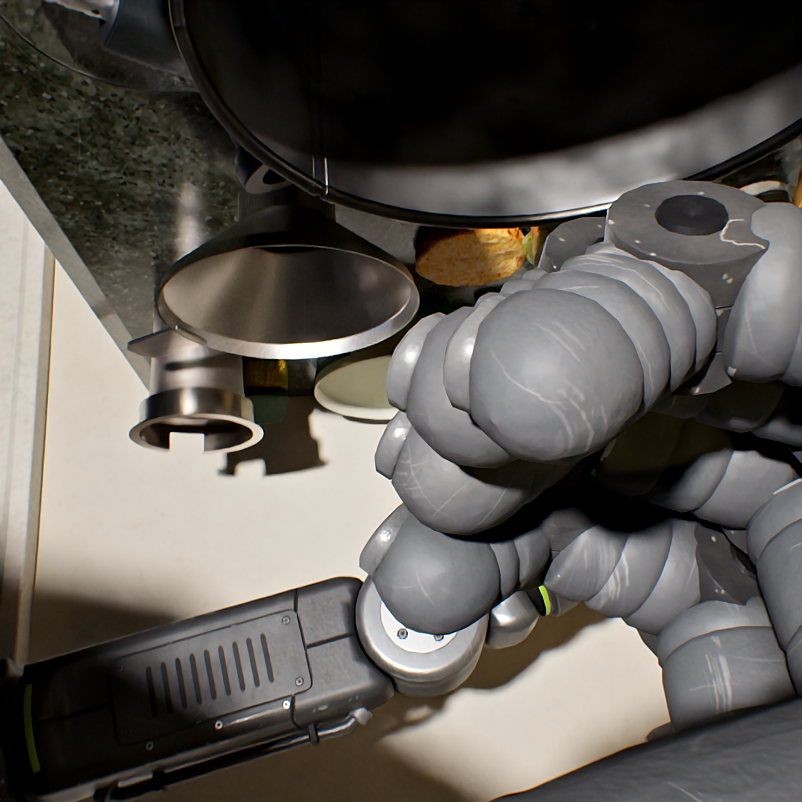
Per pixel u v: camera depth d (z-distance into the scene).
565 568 0.094
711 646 0.090
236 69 0.148
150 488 0.789
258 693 0.469
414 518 0.088
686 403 0.075
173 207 0.530
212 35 0.140
